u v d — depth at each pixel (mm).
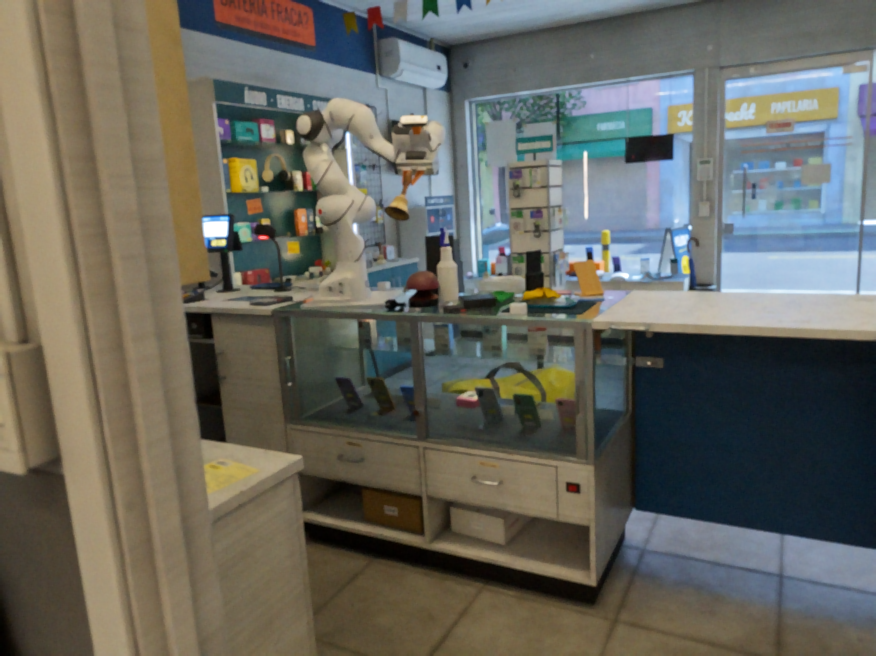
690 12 5234
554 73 5813
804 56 4992
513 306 2055
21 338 638
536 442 2216
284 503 1107
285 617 1119
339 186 2493
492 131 6276
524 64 5920
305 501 2661
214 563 742
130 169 609
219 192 3401
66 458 631
